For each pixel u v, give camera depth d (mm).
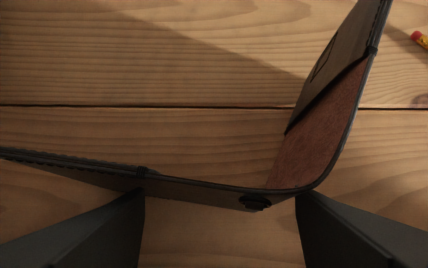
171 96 264
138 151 252
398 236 84
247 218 244
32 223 237
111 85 264
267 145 257
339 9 289
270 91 268
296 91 269
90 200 242
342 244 96
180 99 264
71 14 277
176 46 274
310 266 123
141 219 137
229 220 243
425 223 248
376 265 78
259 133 259
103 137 254
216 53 274
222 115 262
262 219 244
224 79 269
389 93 272
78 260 84
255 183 250
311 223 121
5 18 274
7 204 240
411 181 255
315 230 117
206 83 268
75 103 261
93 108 260
